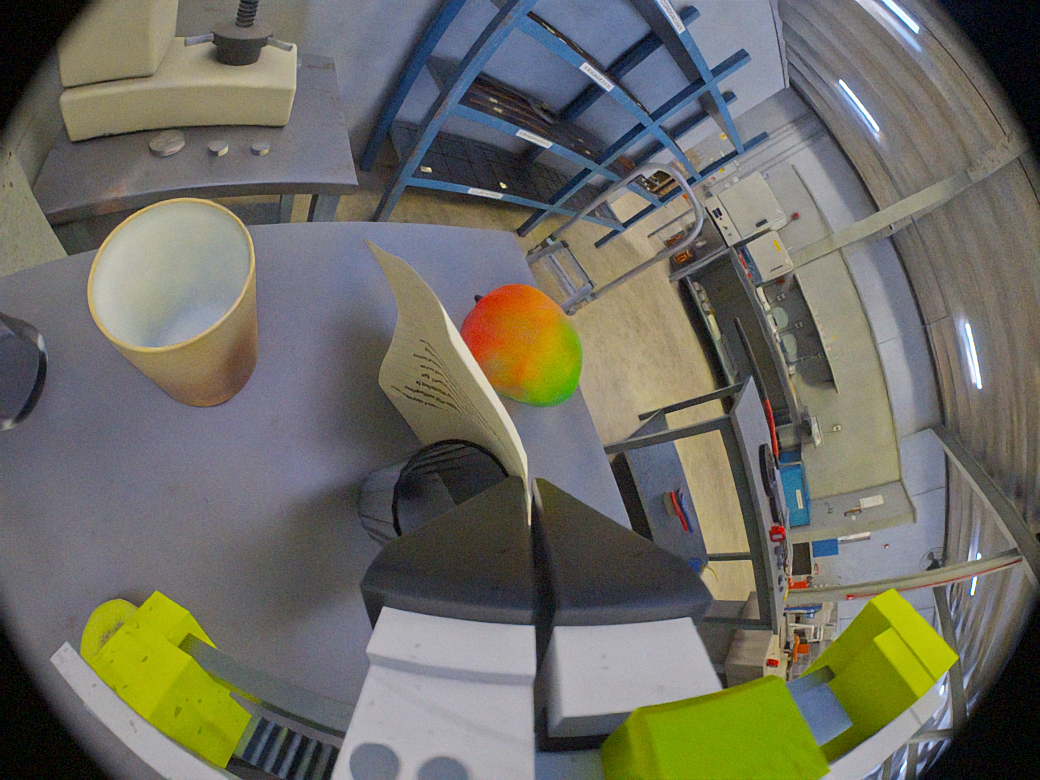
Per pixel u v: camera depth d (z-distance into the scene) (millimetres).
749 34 922
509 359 239
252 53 259
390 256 139
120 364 117
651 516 1550
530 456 306
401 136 1145
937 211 2054
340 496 194
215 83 238
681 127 1743
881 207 4044
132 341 97
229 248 124
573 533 62
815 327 2882
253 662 117
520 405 318
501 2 587
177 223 98
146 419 124
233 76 254
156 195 244
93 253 105
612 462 1790
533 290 259
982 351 1875
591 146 1457
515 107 1112
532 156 1693
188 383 112
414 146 951
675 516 1707
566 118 1449
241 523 148
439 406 245
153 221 86
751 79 1293
